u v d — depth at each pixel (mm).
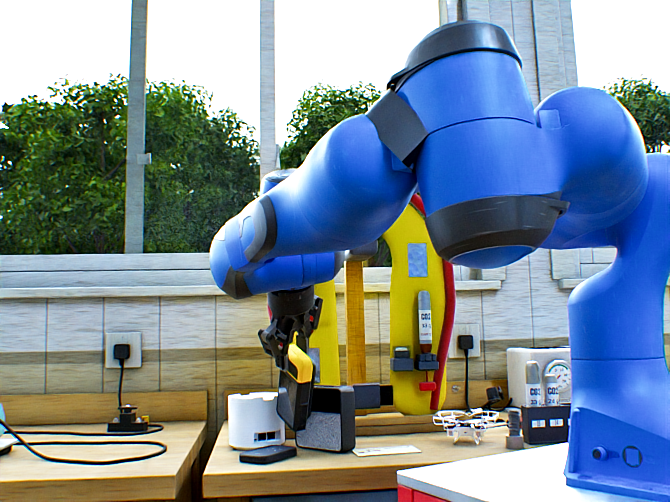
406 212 1401
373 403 1337
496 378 1692
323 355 1342
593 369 767
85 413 1541
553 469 829
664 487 678
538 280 1740
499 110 533
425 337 1339
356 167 572
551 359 1487
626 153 565
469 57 548
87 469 1024
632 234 762
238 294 871
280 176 941
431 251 1398
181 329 1612
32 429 1452
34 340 1566
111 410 1550
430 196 553
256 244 732
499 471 831
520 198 520
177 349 1605
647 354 751
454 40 554
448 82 546
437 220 544
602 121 555
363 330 1481
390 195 582
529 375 1172
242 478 991
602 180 573
